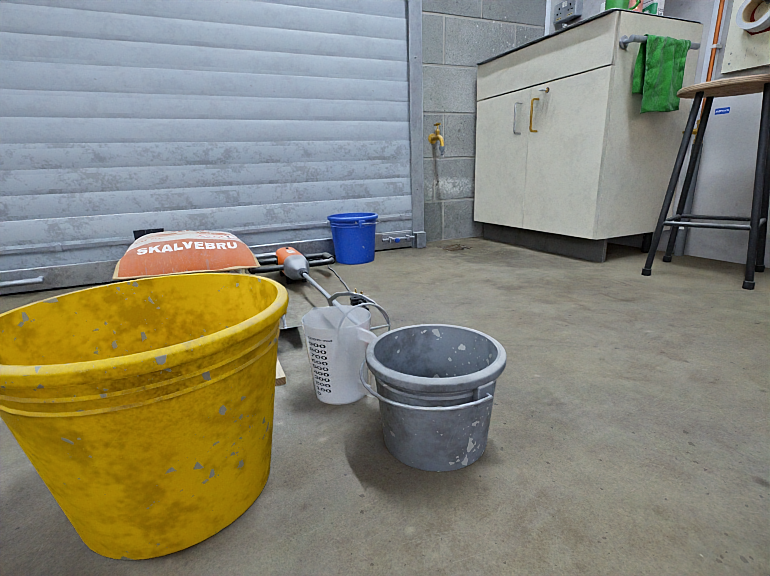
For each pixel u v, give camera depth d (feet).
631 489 1.693
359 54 6.083
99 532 1.397
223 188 5.740
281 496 1.727
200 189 5.627
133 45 4.995
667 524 1.524
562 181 5.656
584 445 1.968
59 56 4.746
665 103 4.934
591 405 2.290
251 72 5.578
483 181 7.224
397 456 1.902
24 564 1.462
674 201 5.842
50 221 5.025
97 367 1.089
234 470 1.521
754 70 4.812
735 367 2.644
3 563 1.469
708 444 1.942
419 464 1.832
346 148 6.291
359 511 1.635
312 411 2.334
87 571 1.427
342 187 6.417
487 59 6.613
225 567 1.422
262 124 5.761
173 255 3.906
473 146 7.455
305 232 6.328
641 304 3.869
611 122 4.981
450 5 6.638
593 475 1.777
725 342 3.007
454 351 2.198
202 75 5.331
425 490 1.729
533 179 6.140
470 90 7.154
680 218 5.194
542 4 7.306
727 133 5.145
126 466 1.270
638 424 2.109
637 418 2.159
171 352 1.165
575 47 5.156
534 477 1.778
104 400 1.159
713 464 1.814
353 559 1.434
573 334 3.249
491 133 6.845
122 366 1.106
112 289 1.922
